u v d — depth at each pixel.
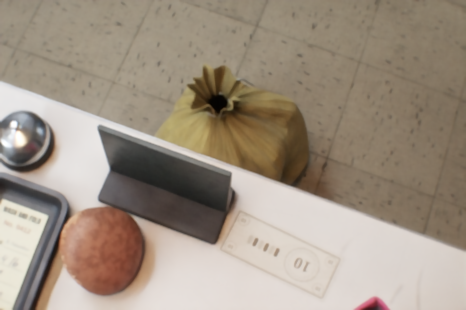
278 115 1.724
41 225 1.042
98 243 0.963
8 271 1.019
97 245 0.963
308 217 1.063
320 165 2.072
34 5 2.218
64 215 1.025
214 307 1.017
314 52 2.187
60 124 1.099
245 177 1.080
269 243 1.048
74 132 1.095
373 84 2.159
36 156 1.052
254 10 2.228
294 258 1.042
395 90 2.154
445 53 2.201
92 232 0.963
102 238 0.966
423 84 2.164
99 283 0.975
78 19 2.204
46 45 2.173
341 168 2.071
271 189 1.075
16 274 1.018
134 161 0.991
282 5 2.237
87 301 1.014
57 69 2.148
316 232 1.056
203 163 0.920
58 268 1.028
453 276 1.039
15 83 2.130
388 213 2.031
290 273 1.035
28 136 1.038
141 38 2.187
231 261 1.039
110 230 0.974
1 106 1.106
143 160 0.974
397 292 1.030
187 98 1.688
